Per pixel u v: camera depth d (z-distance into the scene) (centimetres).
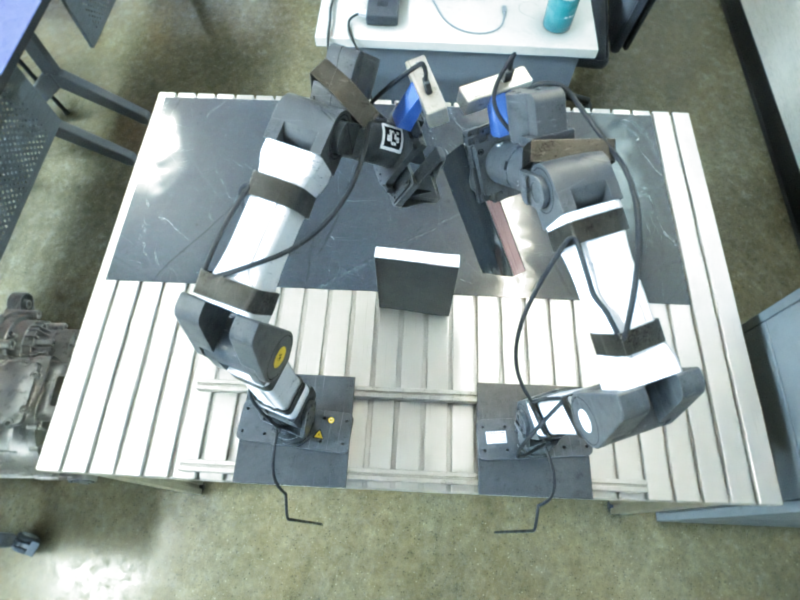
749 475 92.0
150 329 103.1
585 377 99.5
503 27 138.3
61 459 92.4
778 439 105.5
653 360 49.0
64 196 203.3
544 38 136.6
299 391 76.0
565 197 50.8
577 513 155.9
